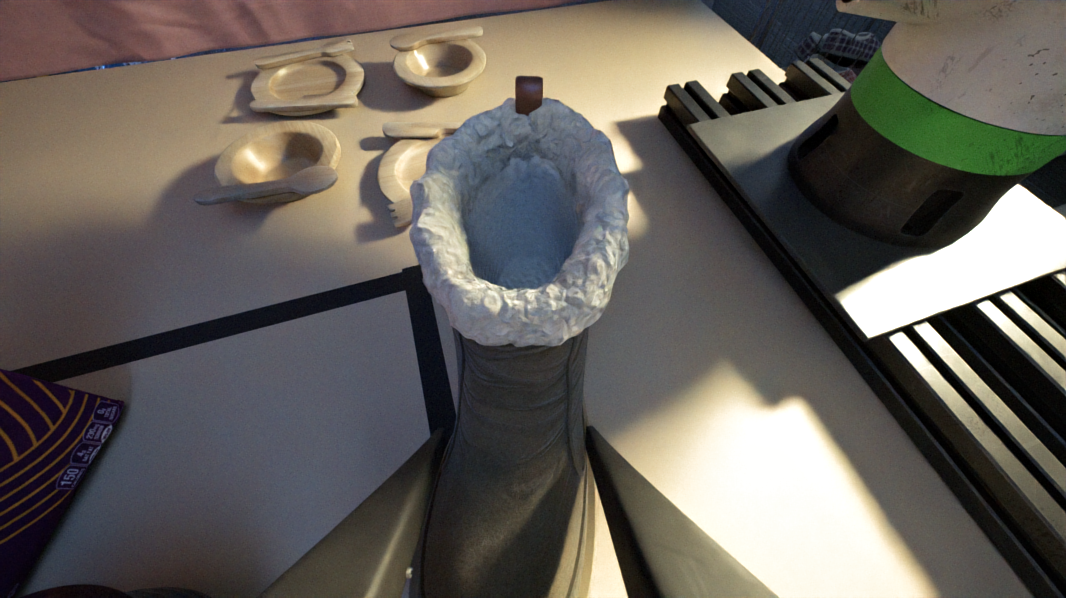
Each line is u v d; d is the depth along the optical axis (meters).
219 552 0.224
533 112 0.179
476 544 0.159
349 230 0.352
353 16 0.523
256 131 0.377
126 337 0.293
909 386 0.254
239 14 0.485
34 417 0.213
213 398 0.270
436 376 0.281
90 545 0.224
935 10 0.204
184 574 0.218
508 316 0.126
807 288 0.311
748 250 0.349
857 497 0.245
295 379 0.278
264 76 0.457
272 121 0.433
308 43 0.522
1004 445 0.232
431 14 0.554
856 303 0.267
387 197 0.359
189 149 0.405
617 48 0.531
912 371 0.250
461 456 0.172
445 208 0.150
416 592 0.186
